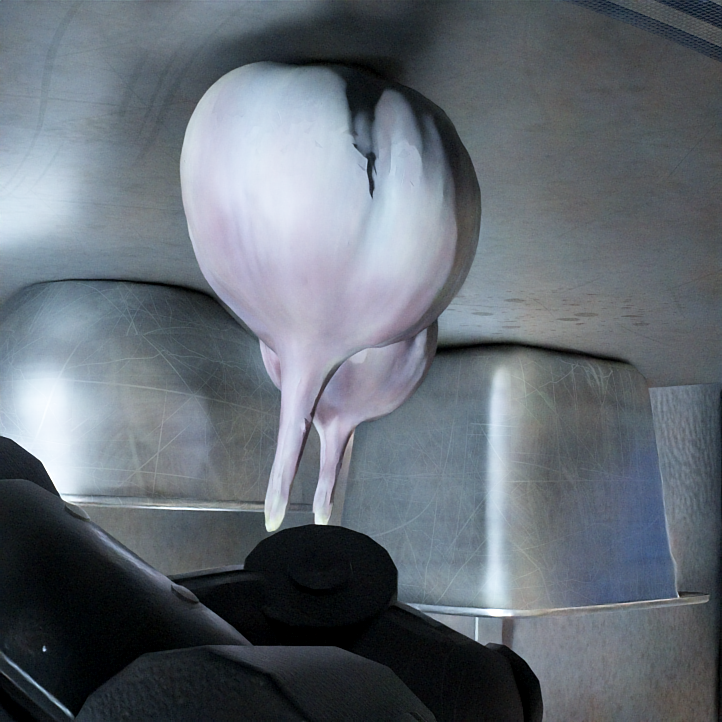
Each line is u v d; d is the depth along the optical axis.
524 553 0.553
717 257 0.386
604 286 0.439
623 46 0.216
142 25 0.210
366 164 0.206
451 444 0.581
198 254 0.227
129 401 0.409
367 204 0.207
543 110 0.252
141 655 0.074
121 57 0.225
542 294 0.458
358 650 0.115
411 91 0.220
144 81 0.238
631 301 0.468
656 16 0.198
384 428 0.615
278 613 0.116
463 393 0.581
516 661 0.117
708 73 0.227
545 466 0.568
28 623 0.079
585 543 0.580
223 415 0.425
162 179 0.309
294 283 0.210
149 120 0.263
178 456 0.412
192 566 0.657
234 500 0.417
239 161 0.209
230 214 0.211
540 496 0.563
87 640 0.079
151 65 0.230
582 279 0.428
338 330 0.220
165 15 0.206
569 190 0.313
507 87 0.239
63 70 0.232
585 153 0.281
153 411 0.411
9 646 0.079
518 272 0.418
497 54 0.222
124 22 0.209
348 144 0.205
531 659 0.895
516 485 0.560
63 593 0.081
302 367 0.228
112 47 0.220
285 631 0.115
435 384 0.595
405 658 0.113
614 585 0.591
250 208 0.209
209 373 0.426
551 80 0.235
